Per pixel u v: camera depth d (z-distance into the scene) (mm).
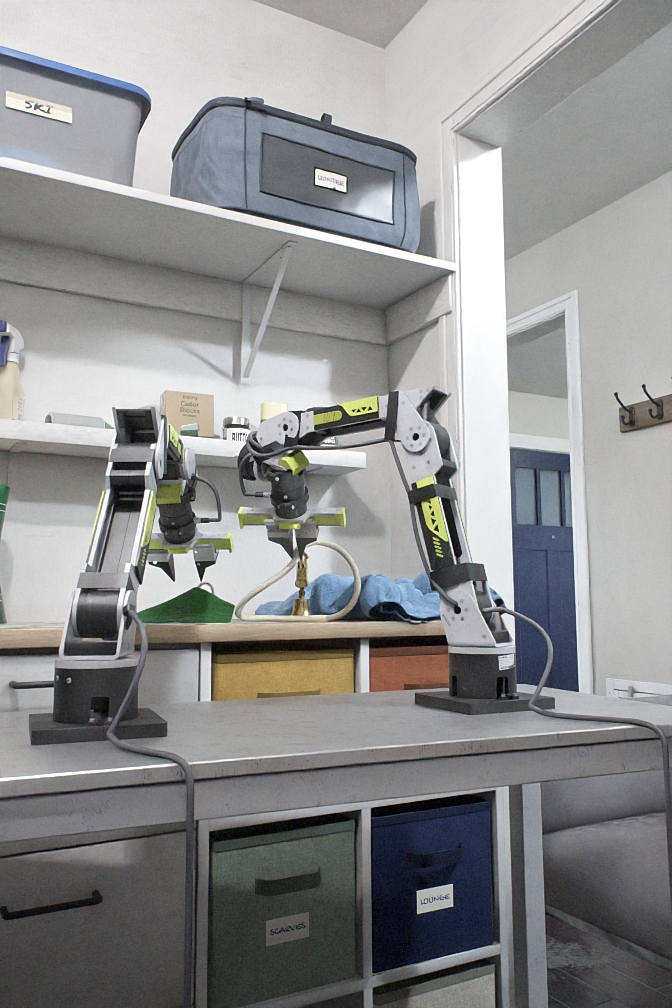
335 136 1724
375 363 2103
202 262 1811
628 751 974
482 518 1825
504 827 1770
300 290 1977
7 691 1216
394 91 2161
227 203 1614
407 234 1803
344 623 1481
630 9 1508
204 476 1852
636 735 979
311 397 2004
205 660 1364
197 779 781
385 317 2108
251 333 1944
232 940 1349
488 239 1914
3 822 705
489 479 1845
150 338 1824
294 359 1992
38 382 1700
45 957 1205
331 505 2000
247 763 791
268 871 1390
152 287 1818
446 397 1271
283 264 1743
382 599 1512
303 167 1681
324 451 1849
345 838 1465
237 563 1869
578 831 1884
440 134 1939
